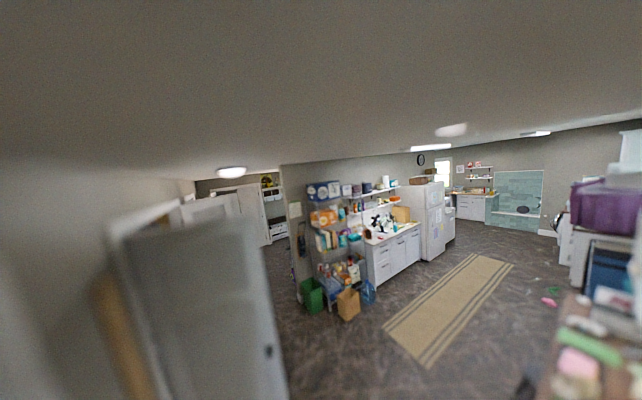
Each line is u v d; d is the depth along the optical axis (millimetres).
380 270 2959
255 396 1313
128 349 837
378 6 171
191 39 180
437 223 3564
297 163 2679
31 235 546
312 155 1710
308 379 1822
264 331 1267
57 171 681
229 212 2920
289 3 156
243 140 670
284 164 2574
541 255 3298
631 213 2006
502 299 2465
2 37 152
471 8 188
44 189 616
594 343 1200
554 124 1846
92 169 865
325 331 2336
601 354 1135
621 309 1235
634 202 1980
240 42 193
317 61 245
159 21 157
